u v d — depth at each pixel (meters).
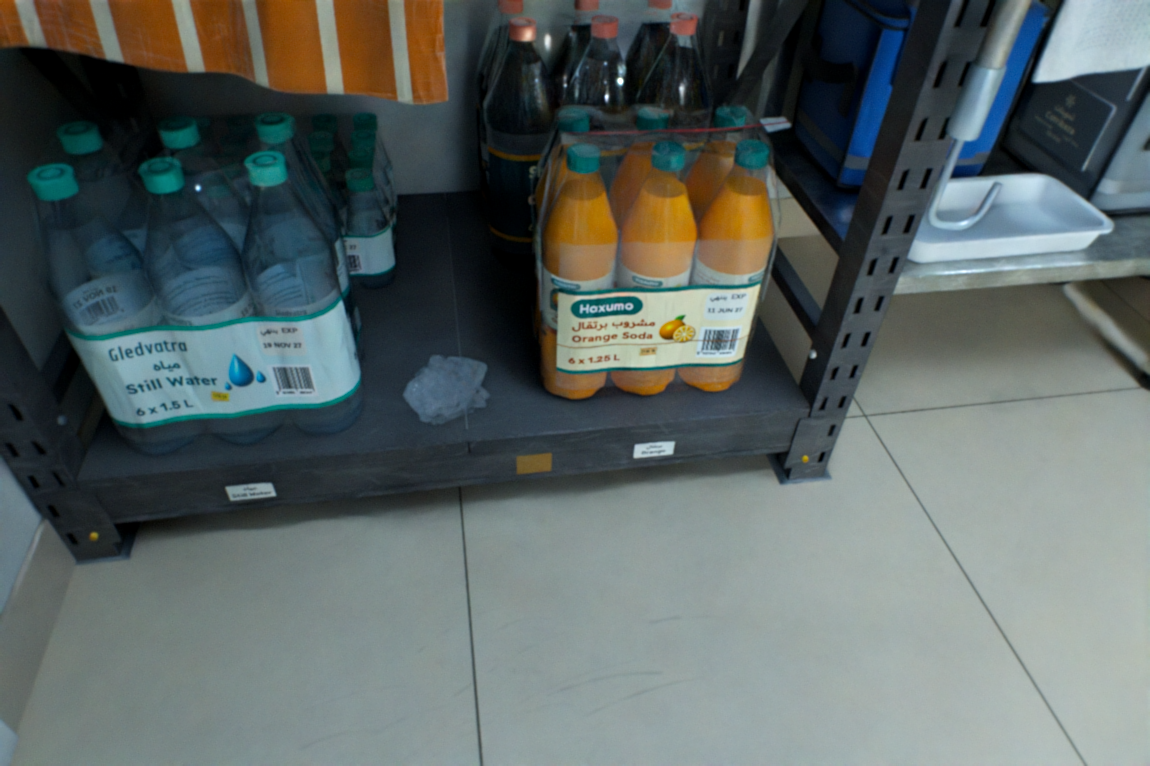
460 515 0.979
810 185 1.113
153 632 0.847
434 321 1.044
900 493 1.028
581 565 0.929
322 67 0.515
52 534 0.860
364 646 0.842
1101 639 0.878
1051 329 1.307
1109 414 1.155
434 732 0.776
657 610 0.887
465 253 1.169
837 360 0.892
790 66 1.171
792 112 1.329
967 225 0.732
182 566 0.910
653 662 0.840
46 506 0.839
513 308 1.071
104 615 0.860
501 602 0.888
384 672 0.821
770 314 1.313
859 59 1.010
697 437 0.947
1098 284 1.413
